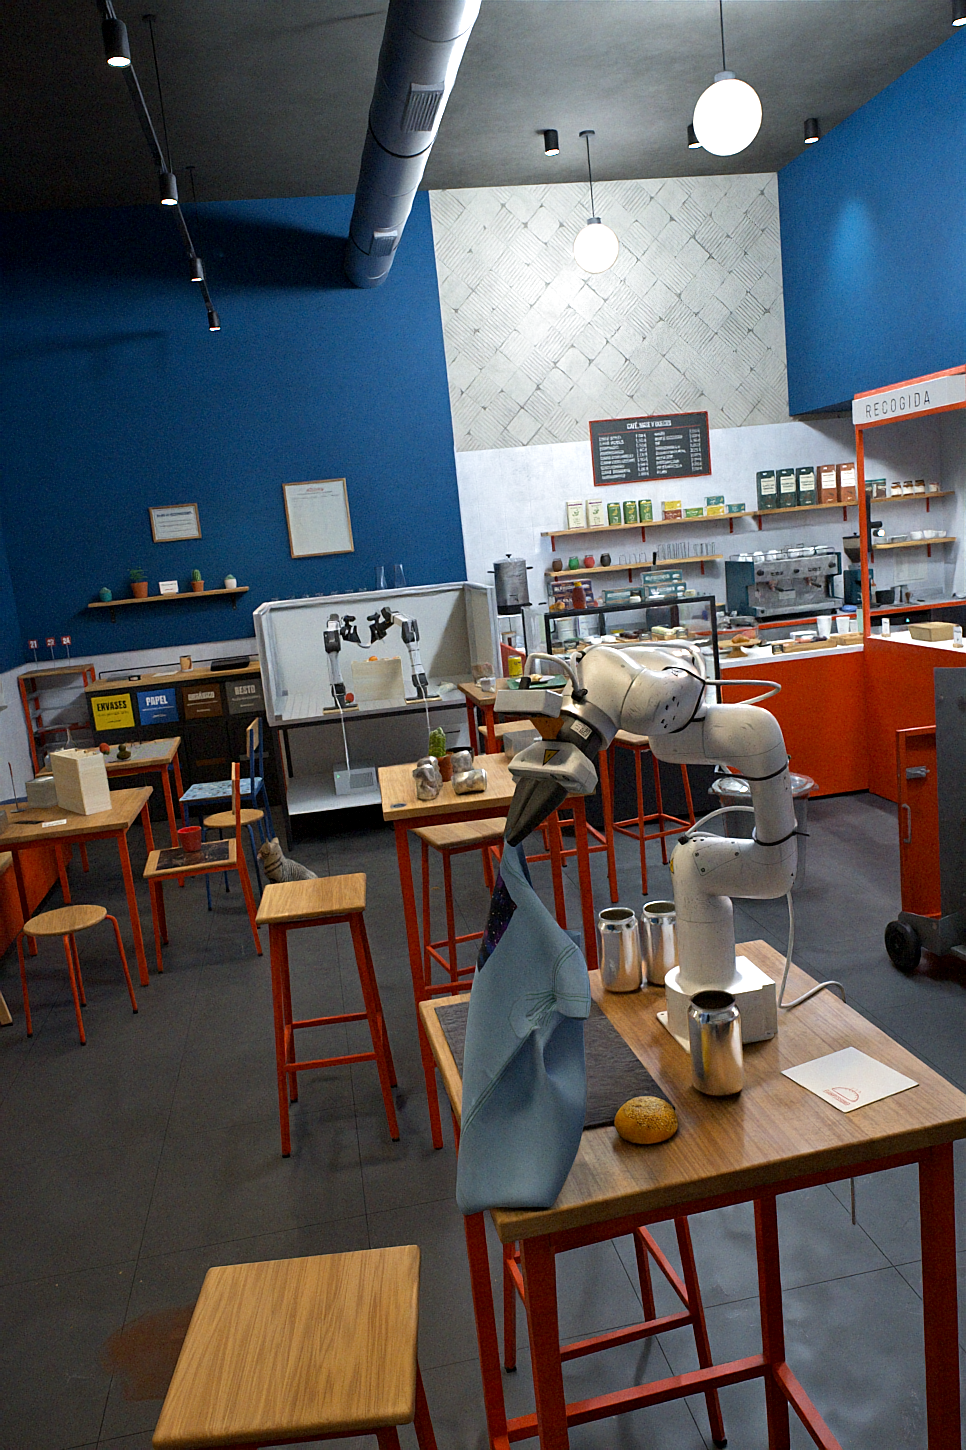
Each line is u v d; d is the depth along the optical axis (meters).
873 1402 2.174
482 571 8.260
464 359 7.996
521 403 8.117
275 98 5.929
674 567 8.517
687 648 1.369
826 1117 1.311
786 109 6.881
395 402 7.958
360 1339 1.442
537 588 8.354
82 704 7.897
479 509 8.184
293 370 7.801
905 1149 1.271
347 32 5.248
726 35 5.709
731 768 6.383
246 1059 3.921
